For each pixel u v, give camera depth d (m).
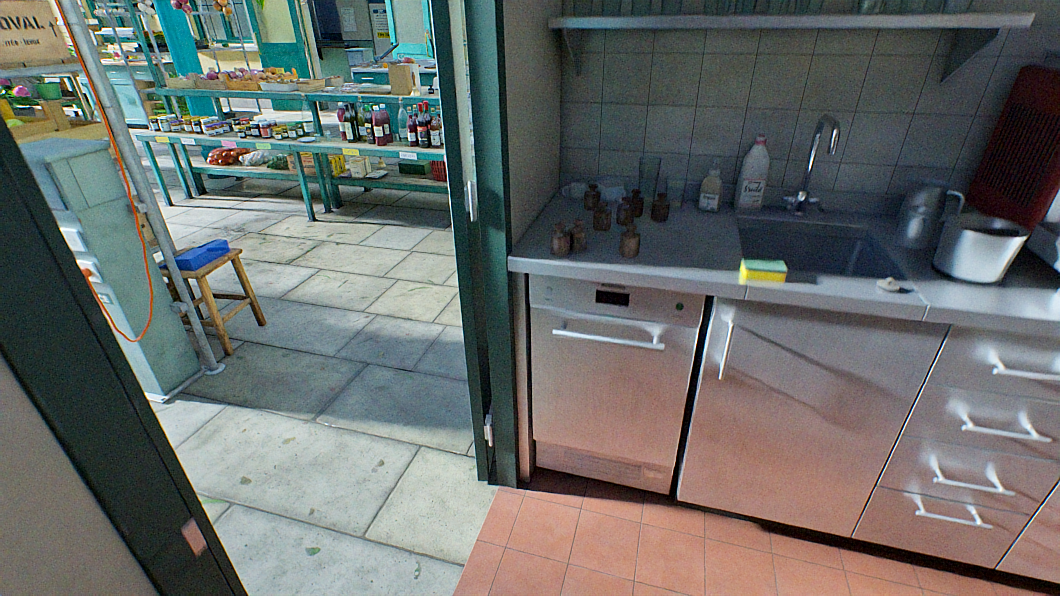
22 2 1.852
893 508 1.394
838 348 1.214
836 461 1.371
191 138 3.967
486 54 1.093
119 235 1.936
